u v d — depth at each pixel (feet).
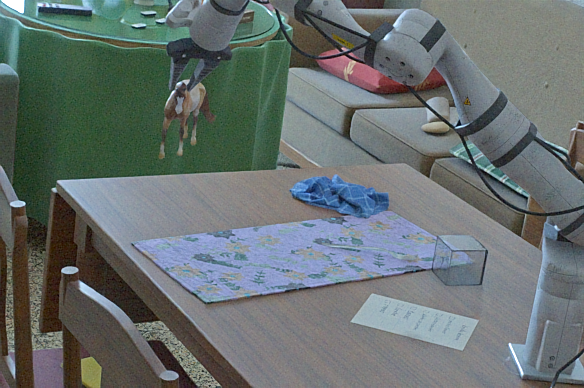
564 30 16.895
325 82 17.795
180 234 9.590
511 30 17.723
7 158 14.417
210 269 9.070
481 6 18.255
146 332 13.815
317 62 18.218
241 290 8.829
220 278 8.959
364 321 8.667
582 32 16.632
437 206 10.787
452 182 15.181
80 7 15.070
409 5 20.636
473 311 9.032
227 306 8.616
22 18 14.735
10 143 14.375
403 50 7.469
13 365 8.851
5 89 14.131
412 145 15.900
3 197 8.299
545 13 17.214
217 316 8.466
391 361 8.209
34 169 15.016
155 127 14.614
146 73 14.462
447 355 8.381
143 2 15.838
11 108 14.246
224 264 9.175
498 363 8.371
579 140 11.273
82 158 14.817
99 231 9.558
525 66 17.462
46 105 14.711
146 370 6.575
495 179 15.081
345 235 9.935
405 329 8.637
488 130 7.697
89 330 7.126
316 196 10.538
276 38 16.580
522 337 8.759
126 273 9.618
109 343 6.922
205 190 10.448
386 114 16.825
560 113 16.879
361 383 7.902
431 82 17.928
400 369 8.128
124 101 14.600
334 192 10.576
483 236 10.315
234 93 15.045
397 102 17.394
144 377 6.599
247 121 15.208
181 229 9.676
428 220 10.476
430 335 8.604
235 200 10.336
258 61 15.019
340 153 17.230
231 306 8.623
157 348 10.166
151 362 6.572
